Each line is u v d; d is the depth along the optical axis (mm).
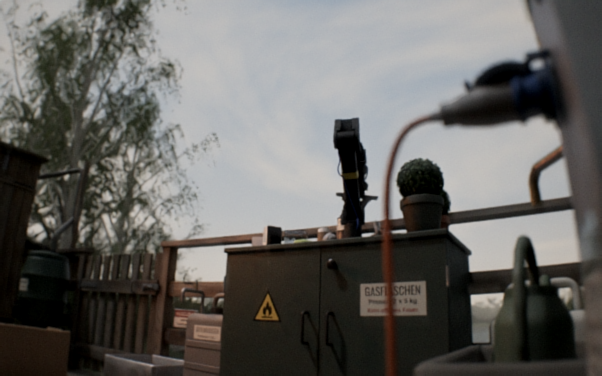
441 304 1146
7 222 3430
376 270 1287
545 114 402
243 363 1438
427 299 1173
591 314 331
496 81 451
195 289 2143
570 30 290
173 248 2482
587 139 272
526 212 1491
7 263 3365
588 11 284
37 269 2708
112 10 13329
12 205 3497
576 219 422
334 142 1411
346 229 1430
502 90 424
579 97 275
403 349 1163
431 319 1148
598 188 255
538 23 451
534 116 418
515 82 415
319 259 1407
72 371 2566
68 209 11980
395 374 419
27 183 3647
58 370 2139
